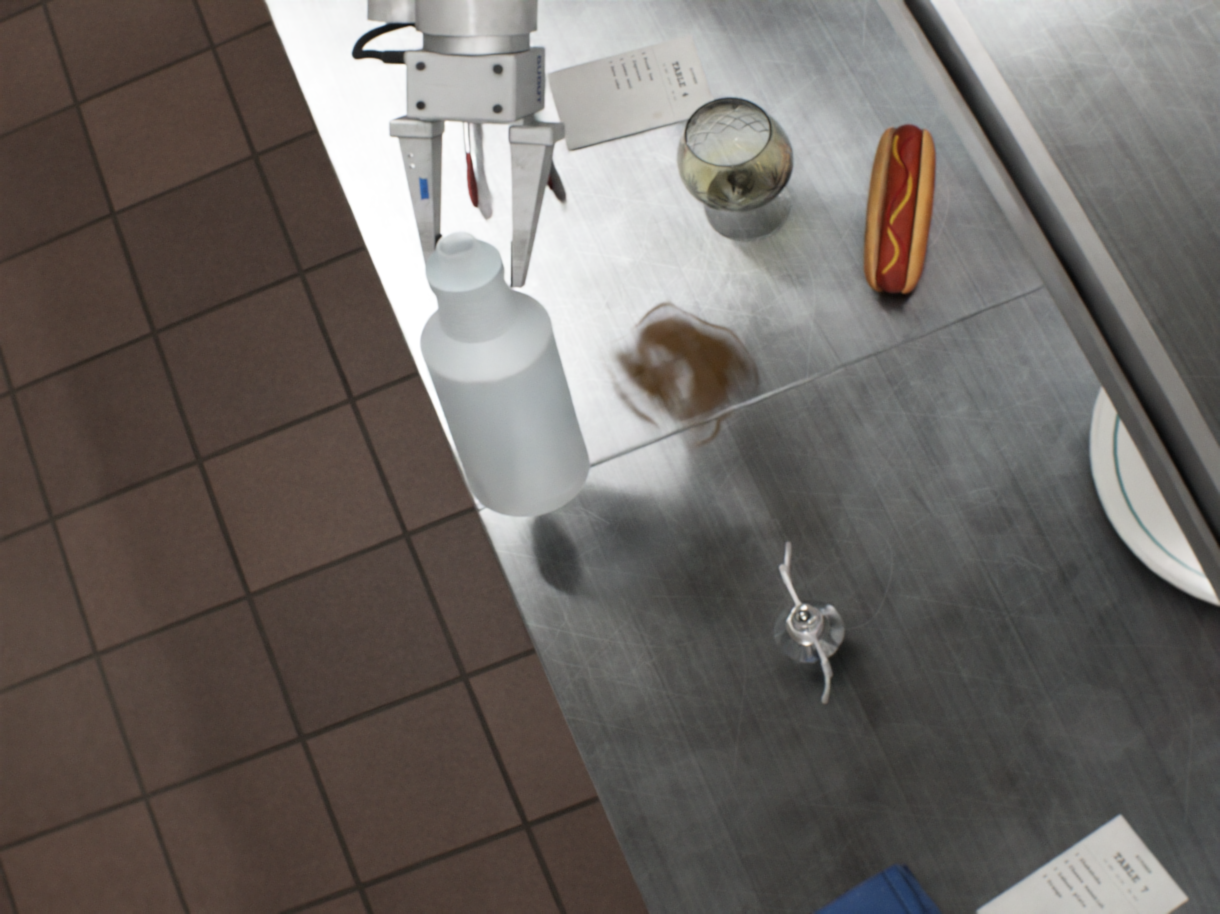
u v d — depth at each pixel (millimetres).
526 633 2567
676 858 1529
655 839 1537
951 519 1592
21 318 2868
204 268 2845
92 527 2725
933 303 1663
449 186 1781
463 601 2597
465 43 1362
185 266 2852
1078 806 1489
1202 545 1029
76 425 2787
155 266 2860
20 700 2648
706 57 1787
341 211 2841
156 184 2912
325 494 2685
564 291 1724
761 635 1584
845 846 1510
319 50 1859
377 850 2492
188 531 2698
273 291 2812
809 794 1530
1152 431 1049
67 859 2553
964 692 1539
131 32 3023
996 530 1582
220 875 2513
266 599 2643
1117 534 1564
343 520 2667
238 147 2911
